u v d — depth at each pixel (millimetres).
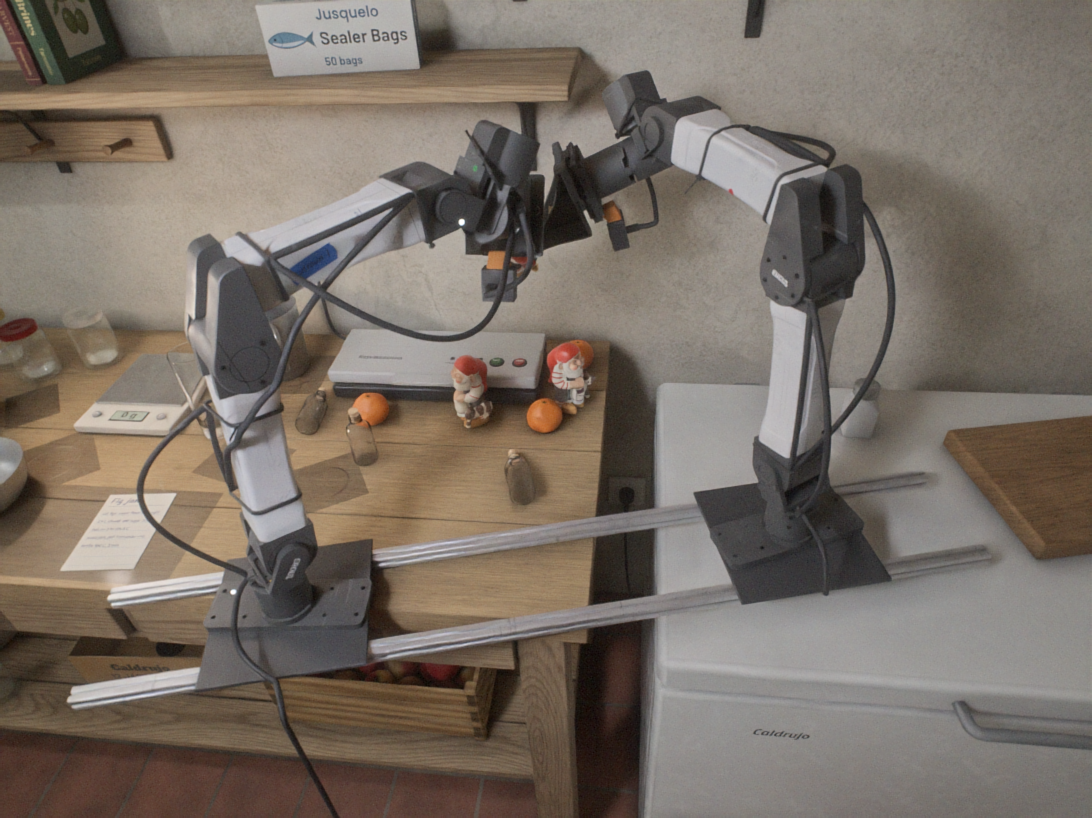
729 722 960
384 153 1228
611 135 1166
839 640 904
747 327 1363
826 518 972
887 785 1019
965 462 1111
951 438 1141
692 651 902
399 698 1410
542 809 1353
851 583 900
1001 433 1135
